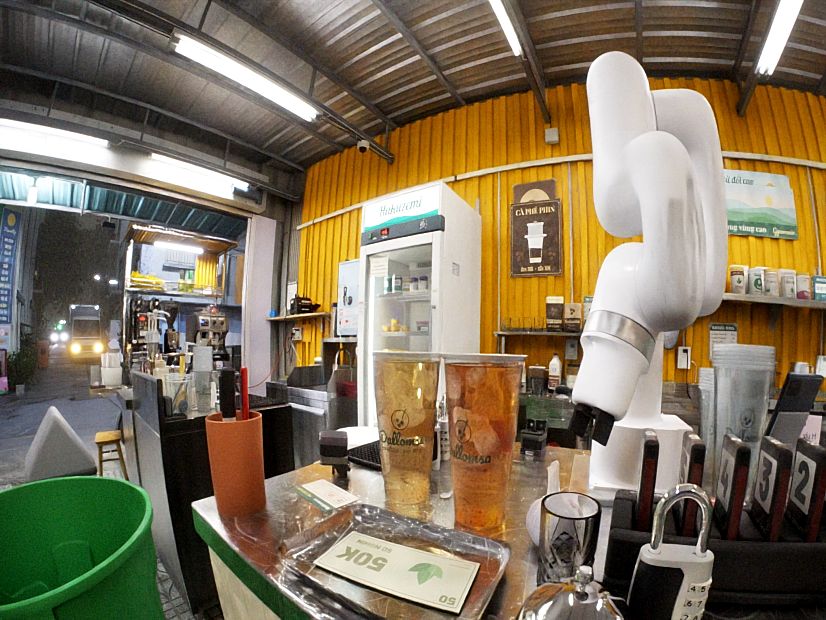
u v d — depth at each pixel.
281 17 1.487
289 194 3.461
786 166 1.467
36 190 1.314
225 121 2.422
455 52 2.010
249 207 3.137
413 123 2.898
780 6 0.707
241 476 0.316
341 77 2.200
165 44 1.297
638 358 0.286
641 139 0.260
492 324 2.570
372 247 2.055
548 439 2.382
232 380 0.316
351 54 1.963
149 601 0.414
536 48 1.891
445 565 0.271
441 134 2.689
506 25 1.336
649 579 0.174
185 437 1.039
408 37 1.793
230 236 4.301
